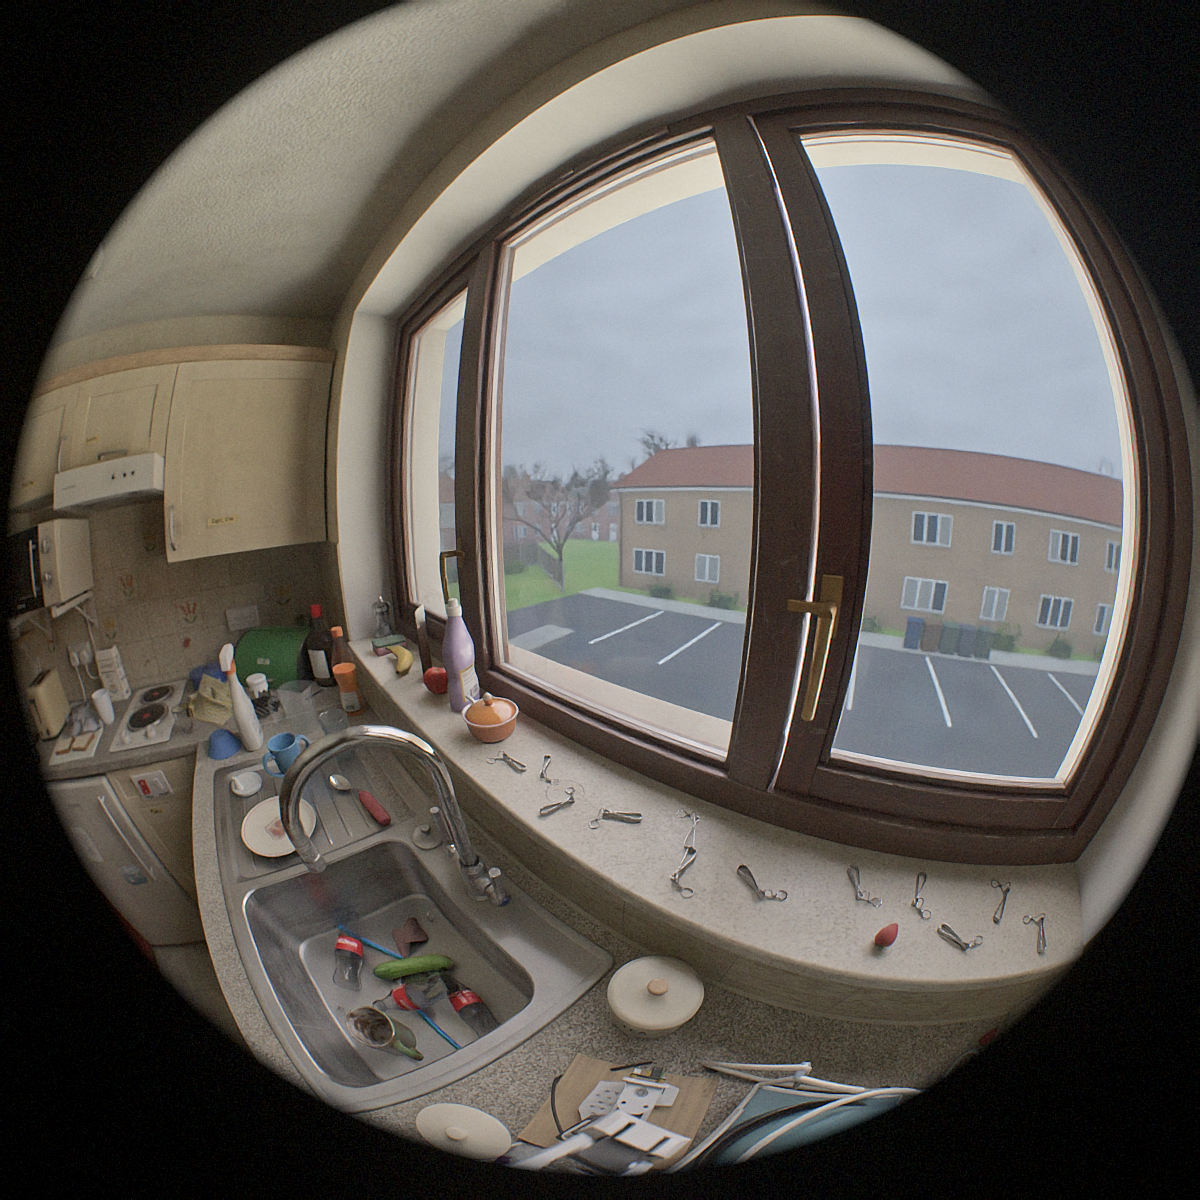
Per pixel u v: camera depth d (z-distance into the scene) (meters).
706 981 0.250
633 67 0.155
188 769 0.434
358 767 0.631
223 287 0.494
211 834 0.267
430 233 0.536
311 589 1.227
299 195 0.338
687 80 0.174
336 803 0.505
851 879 0.254
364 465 0.941
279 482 0.875
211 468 0.659
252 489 0.797
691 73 0.157
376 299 0.754
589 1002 0.227
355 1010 0.139
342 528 0.913
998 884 0.139
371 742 0.282
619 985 0.208
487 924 0.336
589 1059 0.134
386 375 0.934
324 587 1.218
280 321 0.872
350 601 0.954
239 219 0.273
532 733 0.600
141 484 0.394
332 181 0.354
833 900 0.236
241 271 0.485
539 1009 0.208
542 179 0.428
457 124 0.325
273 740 0.530
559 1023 0.191
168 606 0.679
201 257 0.289
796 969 0.172
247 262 0.464
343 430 0.864
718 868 0.316
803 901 0.246
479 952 0.371
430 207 0.447
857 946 0.167
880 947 0.154
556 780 0.481
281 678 0.864
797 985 0.180
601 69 0.162
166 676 0.646
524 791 0.452
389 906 0.419
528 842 0.422
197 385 0.538
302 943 0.240
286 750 0.512
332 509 0.955
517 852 0.456
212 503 0.682
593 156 0.372
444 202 0.444
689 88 0.192
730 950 0.217
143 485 0.401
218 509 0.703
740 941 0.215
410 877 0.467
